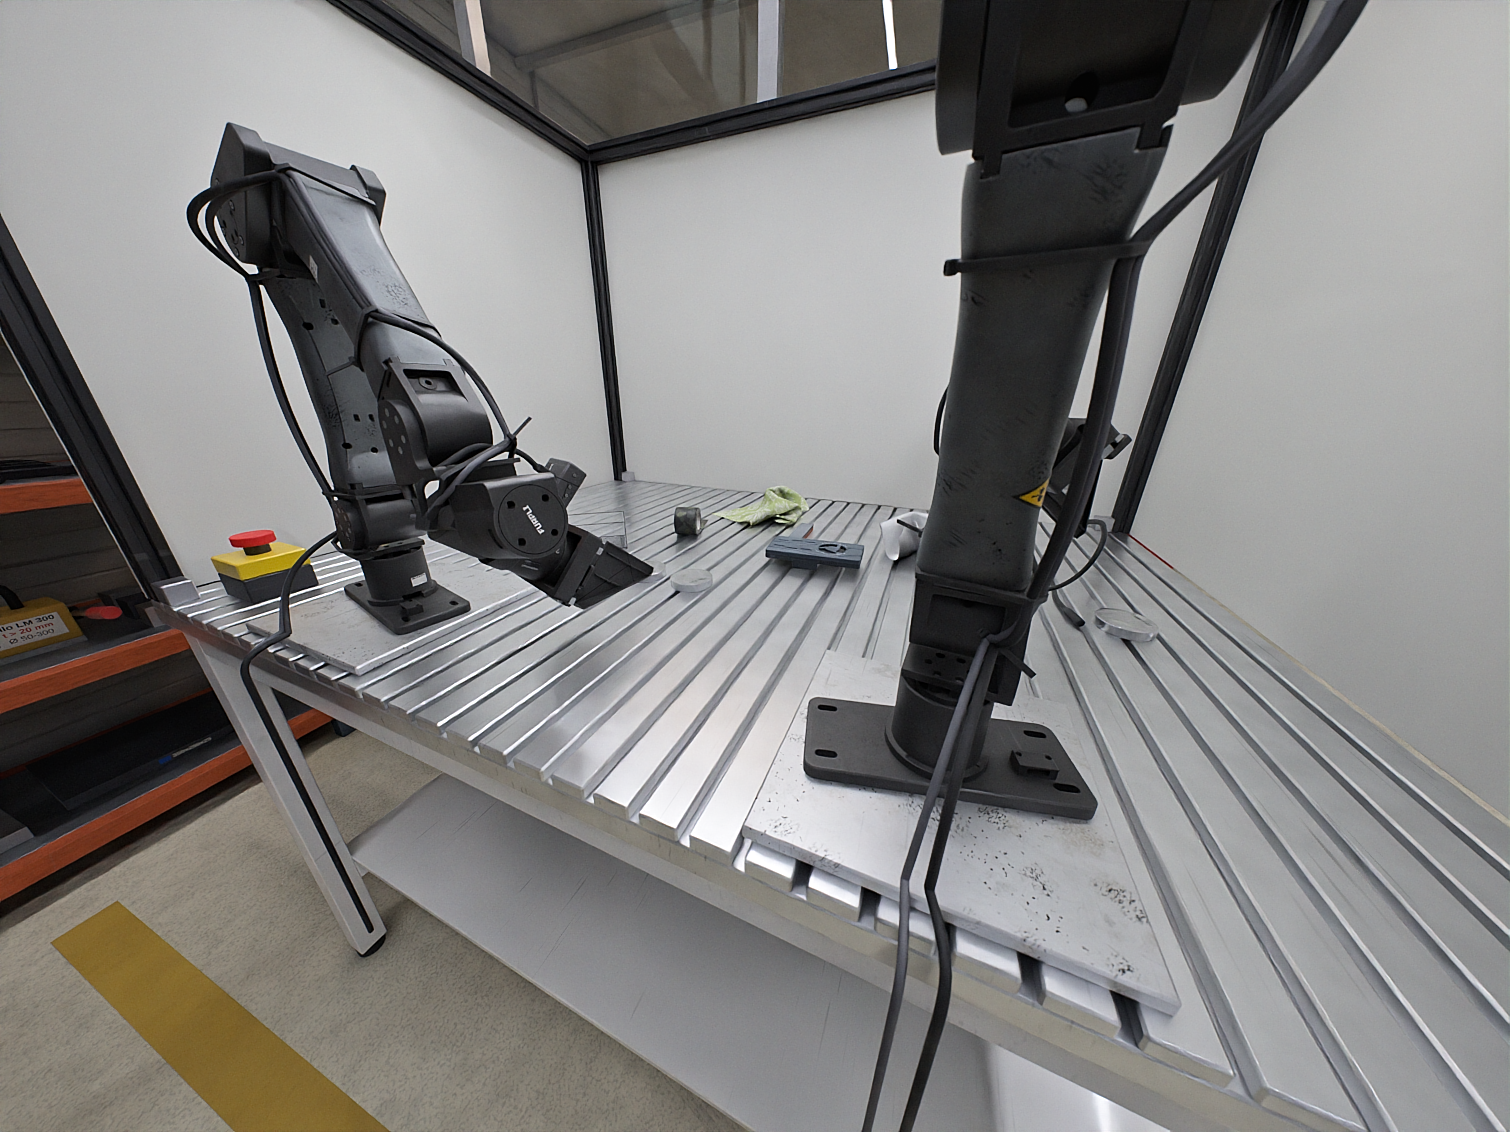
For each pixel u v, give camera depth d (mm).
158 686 1305
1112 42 128
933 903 212
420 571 521
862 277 933
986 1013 232
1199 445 686
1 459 1036
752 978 621
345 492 454
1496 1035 188
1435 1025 190
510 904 707
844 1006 594
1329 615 428
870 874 238
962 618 263
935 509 240
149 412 538
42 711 1129
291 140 614
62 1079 678
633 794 295
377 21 659
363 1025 740
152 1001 765
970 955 212
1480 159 361
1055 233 155
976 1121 501
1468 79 380
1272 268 585
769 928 283
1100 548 503
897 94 806
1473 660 315
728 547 770
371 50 678
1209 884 245
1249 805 298
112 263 500
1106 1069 213
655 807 286
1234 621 535
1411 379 387
